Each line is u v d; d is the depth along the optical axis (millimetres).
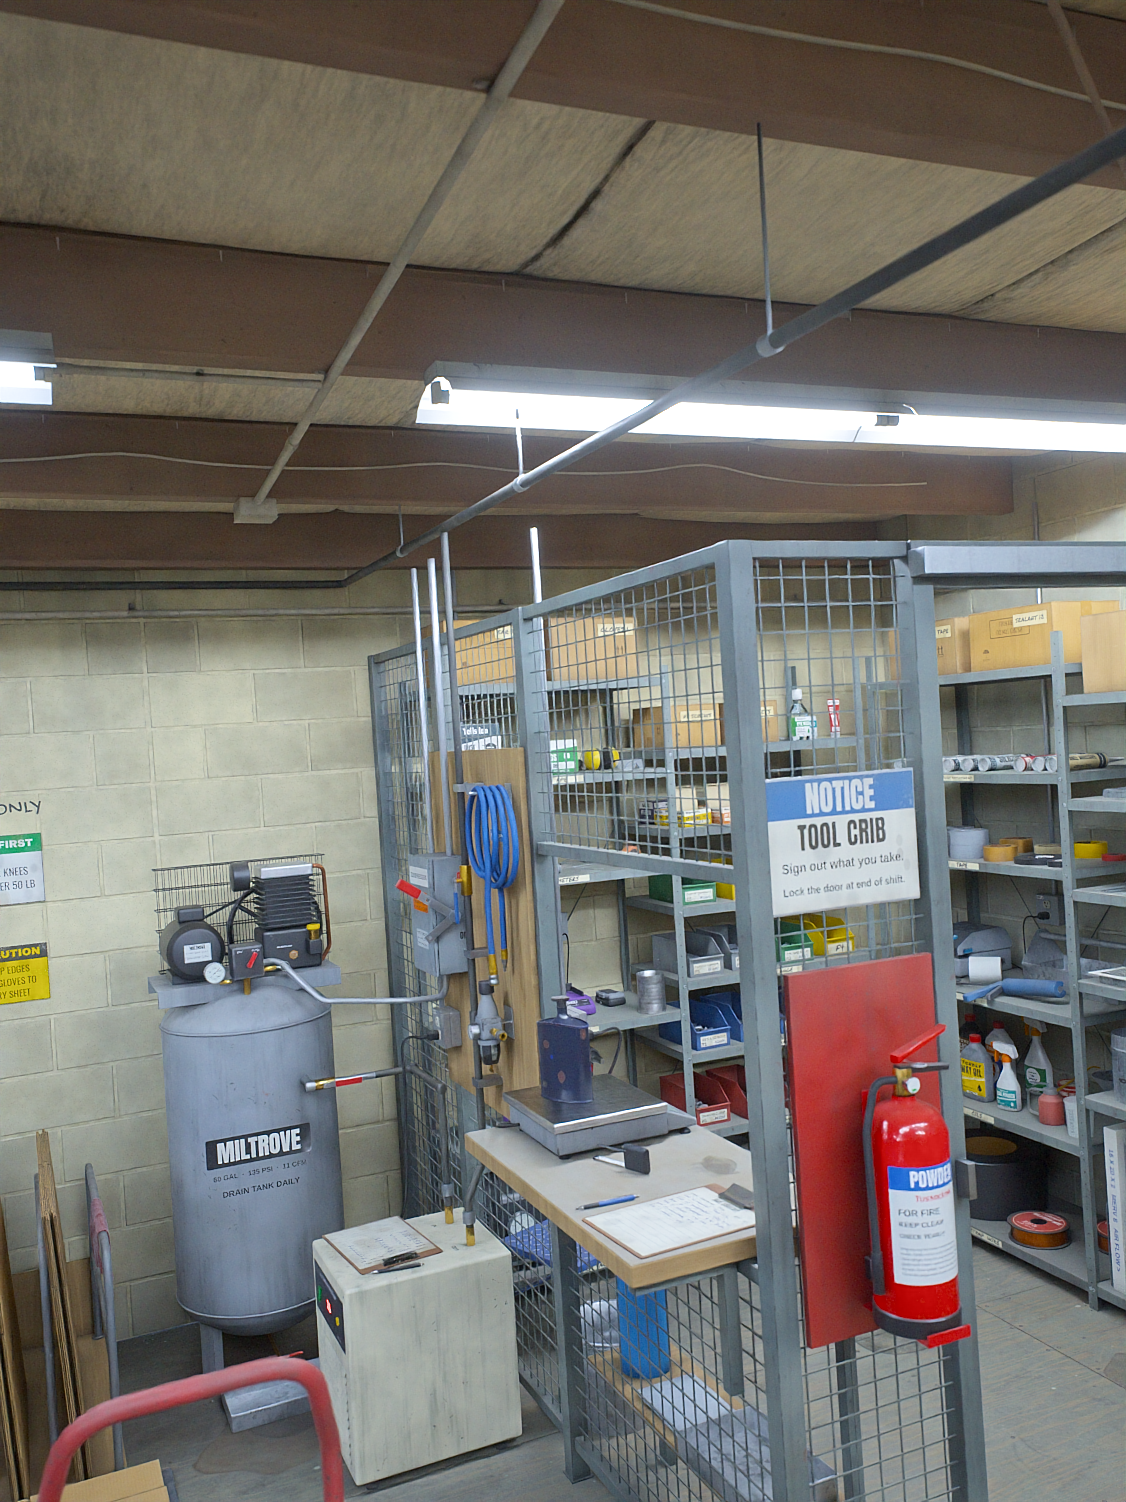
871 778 2365
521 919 3210
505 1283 3335
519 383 2704
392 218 2367
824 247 2673
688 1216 2453
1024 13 2044
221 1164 3627
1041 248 2774
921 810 2404
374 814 4473
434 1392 3256
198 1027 3676
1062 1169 4641
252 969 3703
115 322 2484
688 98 1838
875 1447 3263
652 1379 3039
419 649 3758
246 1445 3459
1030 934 4700
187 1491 3266
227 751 4270
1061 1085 4329
